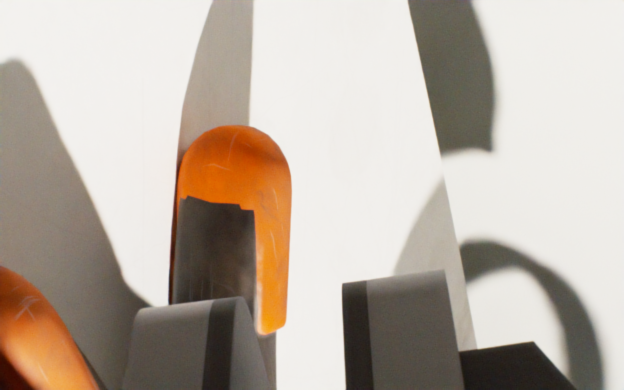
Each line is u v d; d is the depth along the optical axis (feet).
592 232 1.341
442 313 0.197
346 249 0.789
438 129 1.376
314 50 0.718
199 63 0.614
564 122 1.258
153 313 0.213
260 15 0.660
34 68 0.505
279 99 0.689
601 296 1.402
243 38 0.648
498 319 1.544
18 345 0.431
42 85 0.511
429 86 1.339
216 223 0.582
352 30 0.758
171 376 0.196
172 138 0.602
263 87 0.672
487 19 1.225
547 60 1.215
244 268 0.575
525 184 1.354
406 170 0.857
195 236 0.590
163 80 0.589
